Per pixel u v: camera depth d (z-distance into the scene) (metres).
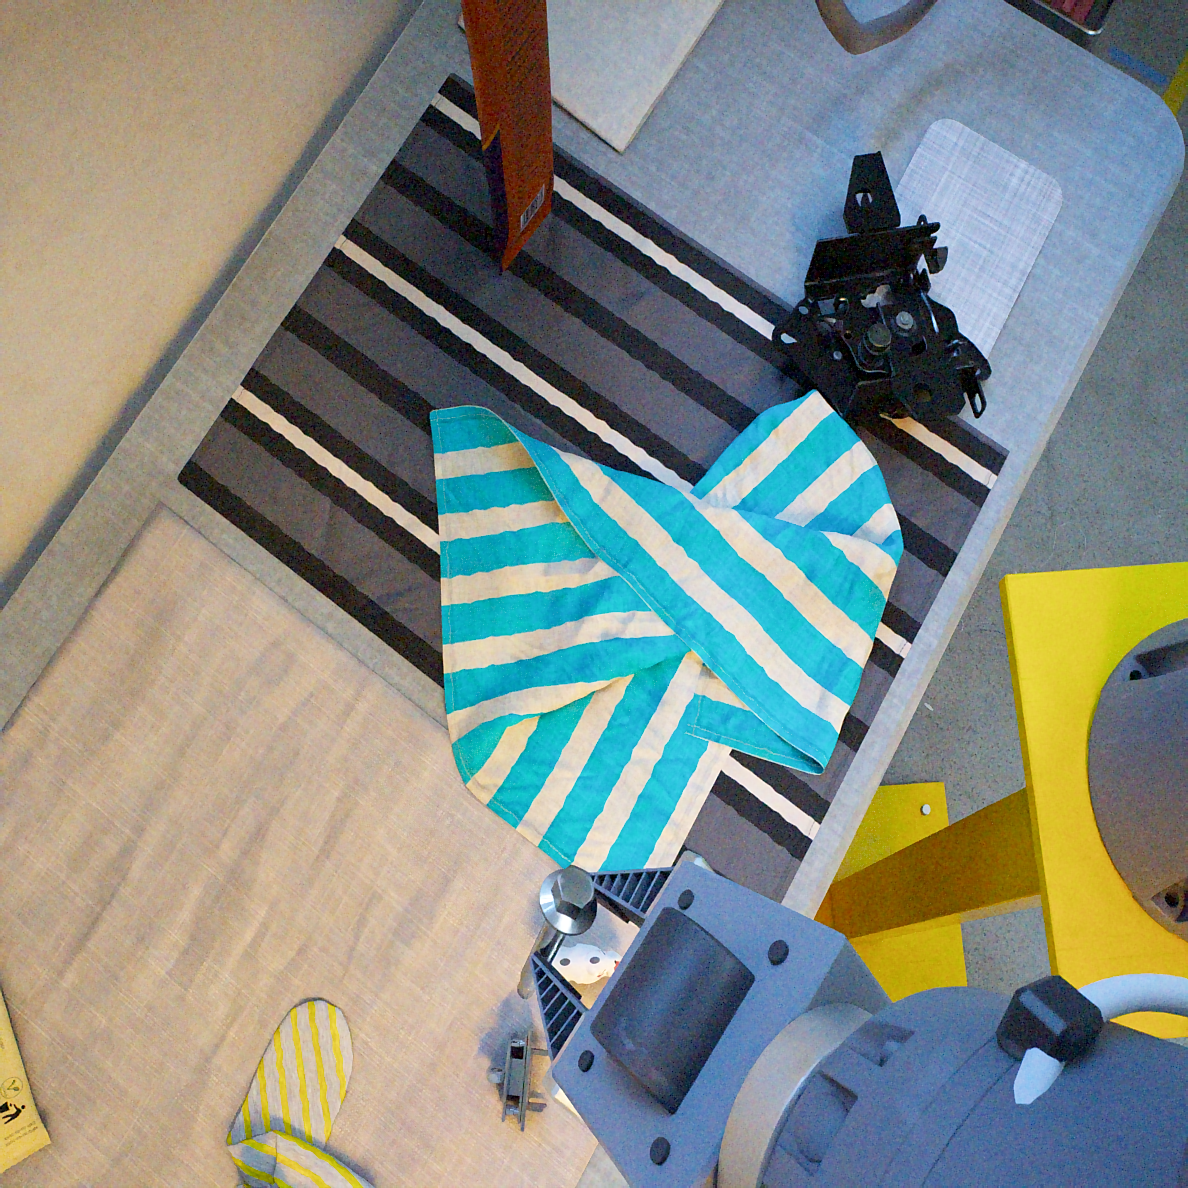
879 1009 0.191
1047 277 0.615
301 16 0.622
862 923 1.259
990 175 0.627
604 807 0.546
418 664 0.564
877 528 0.550
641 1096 0.201
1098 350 1.622
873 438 0.592
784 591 0.554
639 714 0.556
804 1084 0.159
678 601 0.562
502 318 0.608
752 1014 0.187
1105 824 0.550
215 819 0.546
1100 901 0.551
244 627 0.568
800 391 0.598
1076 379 0.608
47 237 0.532
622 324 0.607
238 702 0.559
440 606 0.571
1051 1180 0.098
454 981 0.528
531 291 0.612
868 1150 0.120
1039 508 1.566
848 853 1.442
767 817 0.546
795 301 0.612
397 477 0.587
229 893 0.538
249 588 0.573
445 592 0.571
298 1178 0.501
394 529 0.581
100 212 0.555
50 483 0.614
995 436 0.593
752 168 0.631
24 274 0.530
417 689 0.562
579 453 0.590
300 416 0.595
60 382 0.584
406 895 0.537
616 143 0.632
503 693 0.549
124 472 0.589
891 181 0.629
